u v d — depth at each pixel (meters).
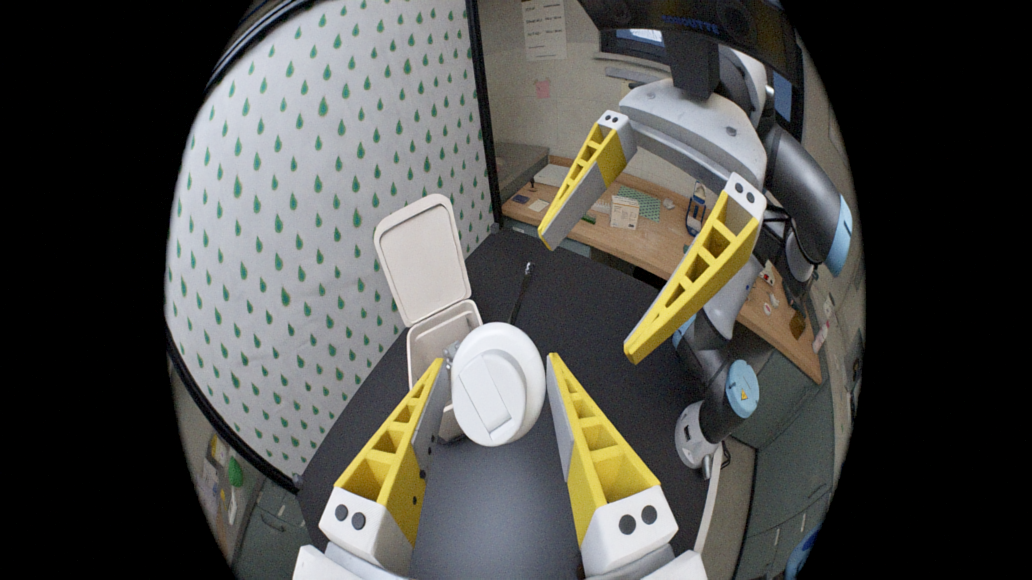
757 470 0.620
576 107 1.166
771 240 0.172
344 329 0.486
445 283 0.486
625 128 0.103
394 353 0.626
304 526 0.451
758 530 0.343
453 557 0.315
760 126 0.075
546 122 1.342
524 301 0.690
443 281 0.483
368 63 0.316
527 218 1.090
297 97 0.205
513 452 0.443
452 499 0.389
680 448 0.361
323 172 0.333
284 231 0.284
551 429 0.463
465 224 0.796
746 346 0.788
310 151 0.287
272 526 0.263
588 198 0.119
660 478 0.350
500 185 1.127
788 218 0.096
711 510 0.263
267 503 0.285
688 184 0.973
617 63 0.861
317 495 0.349
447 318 0.512
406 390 0.550
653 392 0.468
